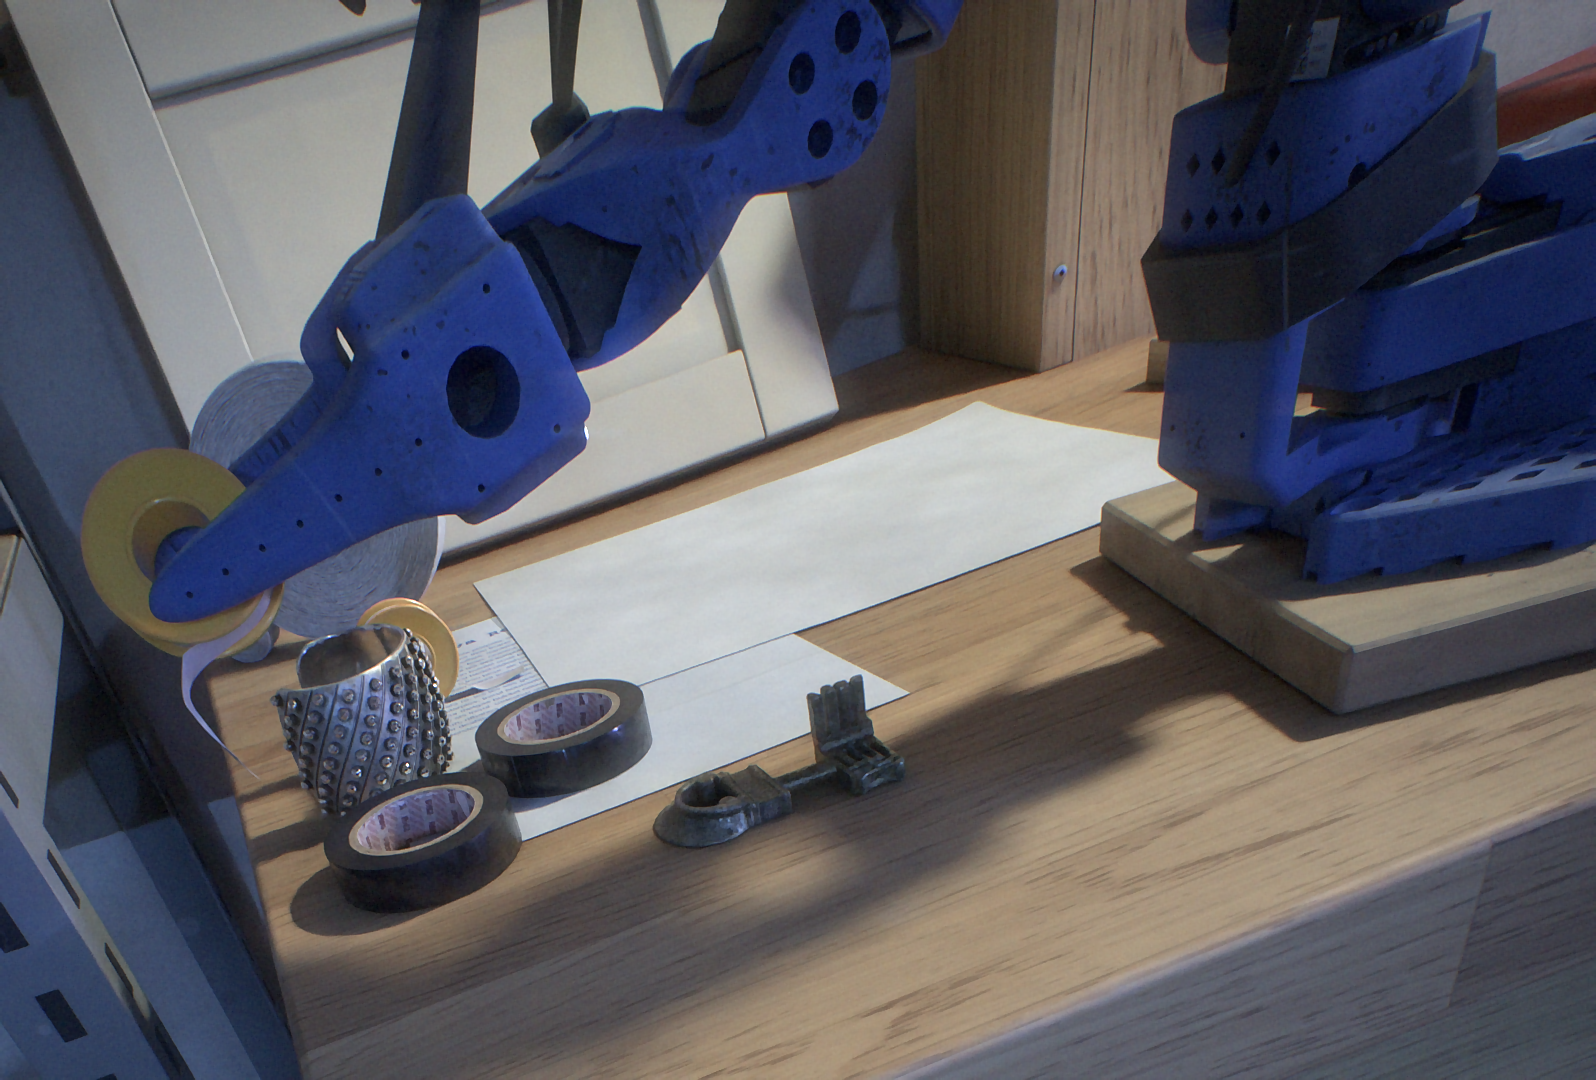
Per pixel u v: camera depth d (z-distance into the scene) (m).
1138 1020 0.256
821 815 0.338
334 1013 0.315
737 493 0.633
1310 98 0.274
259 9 0.602
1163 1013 0.258
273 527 0.249
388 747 0.396
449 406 0.256
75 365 0.687
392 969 0.327
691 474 0.686
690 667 0.451
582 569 0.592
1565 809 0.263
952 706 0.373
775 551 0.537
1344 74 0.274
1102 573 0.426
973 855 0.303
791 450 0.674
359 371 0.236
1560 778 0.270
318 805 0.433
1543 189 0.309
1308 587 0.333
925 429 0.632
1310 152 0.278
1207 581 0.362
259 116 0.613
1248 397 0.313
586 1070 0.269
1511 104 0.661
